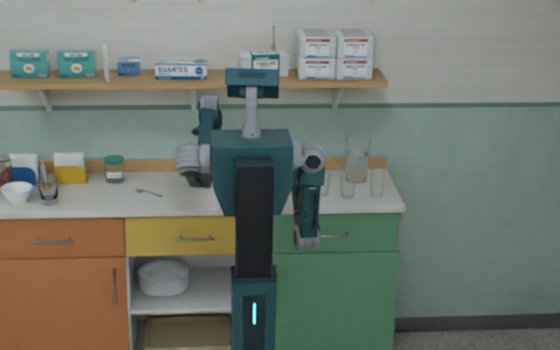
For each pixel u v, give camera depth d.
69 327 4.328
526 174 4.776
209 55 4.430
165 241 4.217
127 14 4.332
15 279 4.222
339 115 4.586
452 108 4.620
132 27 4.355
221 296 4.505
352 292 4.383
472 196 4.794
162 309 4.381
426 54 4.514
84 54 4.208
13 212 4.103
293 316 4.402
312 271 4.329
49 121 4.479
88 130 4.510
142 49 4.395
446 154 4.702
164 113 4.511
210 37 4.401
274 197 3.563
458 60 4.537
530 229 4.887
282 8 4.381
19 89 4.147
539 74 4.595
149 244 4.216
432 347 4.893
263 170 3.408
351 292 4.383
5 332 4.310
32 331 4.320
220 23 4.382
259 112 4.547
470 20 4.473
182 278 4.480
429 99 4.594
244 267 3.536
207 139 3.957
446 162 4.717
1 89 4.141
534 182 4.795
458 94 4.597
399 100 4.584
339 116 4.587
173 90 4.475
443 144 4.682
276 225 4.234
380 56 4.499
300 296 4.369
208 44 4.412
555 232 4.904
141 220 4.172
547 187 4.811
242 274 3.546
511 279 4.981
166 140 4.559
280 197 3.565
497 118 4.657
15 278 4.221
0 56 4.352
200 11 4.355
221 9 4.359
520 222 4.868
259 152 3.494
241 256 3.519
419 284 4.947
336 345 4.476
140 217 4.167
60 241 4.130
